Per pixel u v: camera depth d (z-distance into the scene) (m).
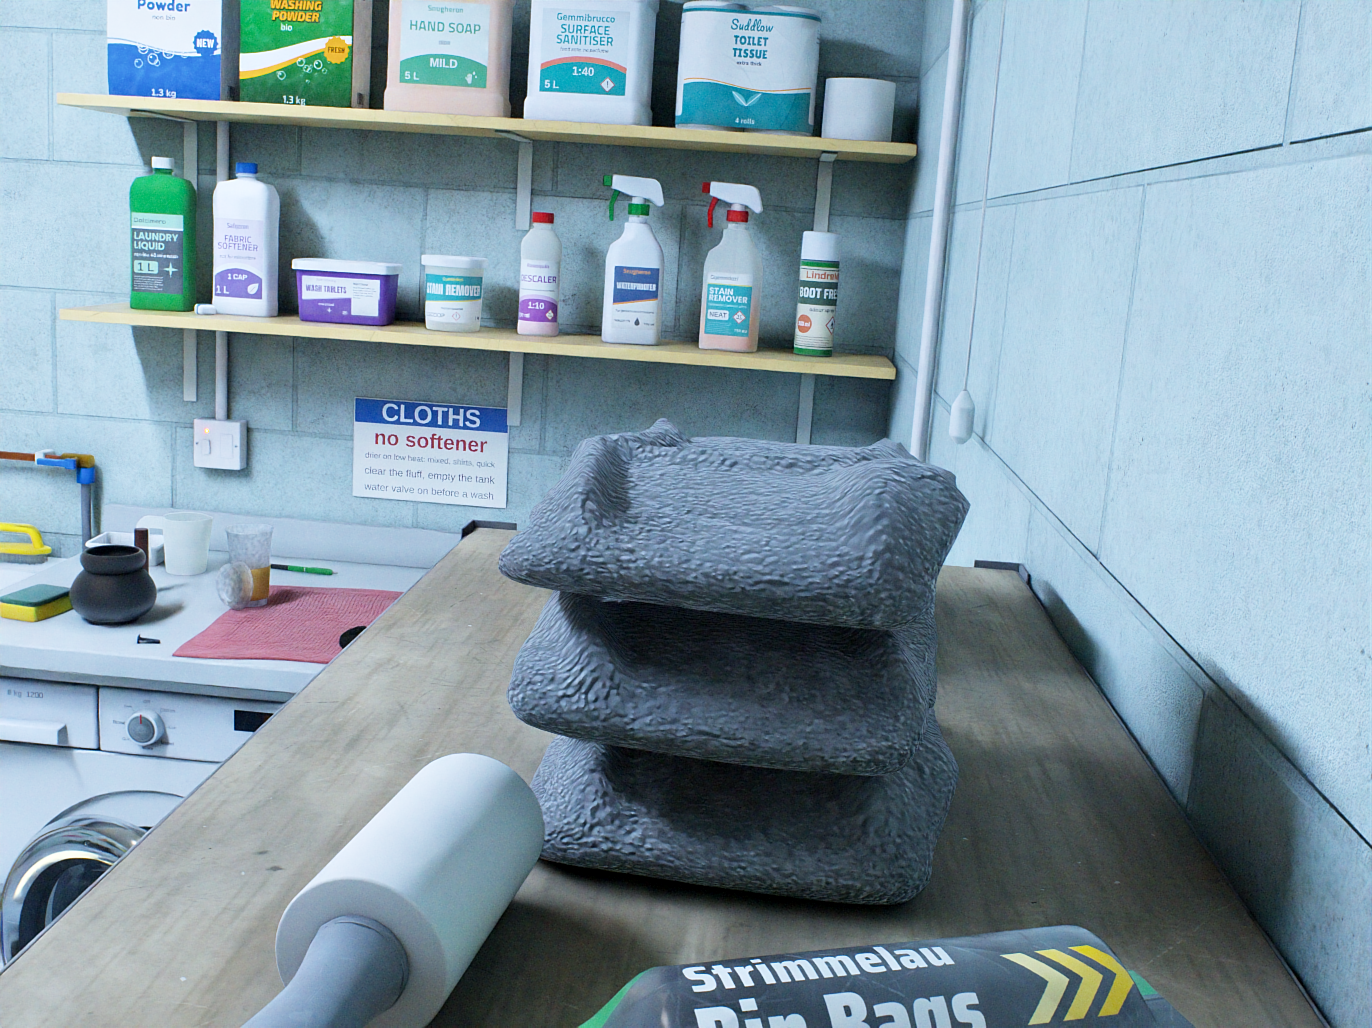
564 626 0.513
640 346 2.260
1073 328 0.947
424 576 0.919
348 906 0.390
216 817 0.538
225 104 2.173
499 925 0.471
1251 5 0.617
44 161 2.452
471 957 0.413
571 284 2.432
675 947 0.465
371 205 2.429
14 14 2.405
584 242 2.417
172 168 2.317
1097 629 0.814
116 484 2.560
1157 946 0.486
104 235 2.471
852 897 0.489
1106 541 0.810
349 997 0.364
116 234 2.469
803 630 0.535
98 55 2.410
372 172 2.418
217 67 2.238
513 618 0.836
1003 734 0.693
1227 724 0.578
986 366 1.328
